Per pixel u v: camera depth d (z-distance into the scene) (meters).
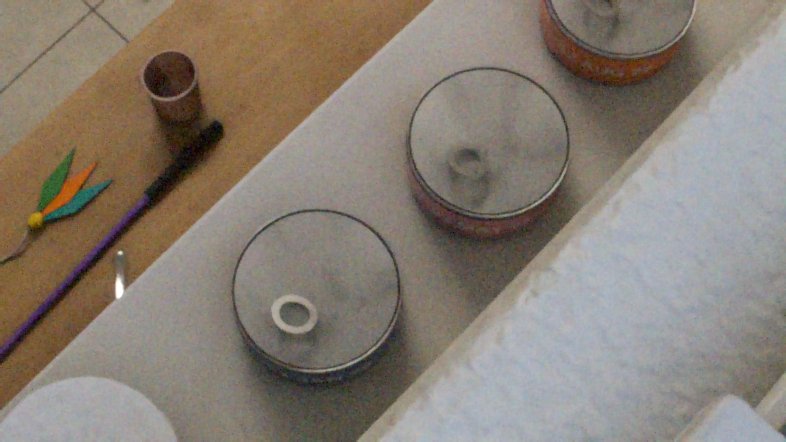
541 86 0.667
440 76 0.709
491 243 0.677
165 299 0.665
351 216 0.643
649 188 0.442
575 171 0.691
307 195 0.685
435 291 0.668
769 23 0.471
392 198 0.685
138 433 0.552
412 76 0.709
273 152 0.693
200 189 1.135
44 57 2.122
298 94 1.167
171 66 1.140
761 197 0.441
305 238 0.638
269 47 1.183
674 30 0.680
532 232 0.680
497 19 0.722
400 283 0.631
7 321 1.093
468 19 0.721
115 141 1.150
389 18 1.194
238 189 0.686
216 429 0.643
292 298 0.625
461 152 0.654
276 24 1.191
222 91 1.167
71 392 0.558
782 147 0.447
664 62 0.697
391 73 0.710
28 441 0.550
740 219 0.438
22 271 1.108
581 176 0.690
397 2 1.199
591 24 0.680
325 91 1.168
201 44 1.183
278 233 0.639
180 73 1.151
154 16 2.149
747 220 0.438
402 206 0.684
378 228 0.680
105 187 1.135
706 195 0.441
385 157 0.693
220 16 1.193
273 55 1.180
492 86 0.667
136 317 0.662
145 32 1.187
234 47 1.182
